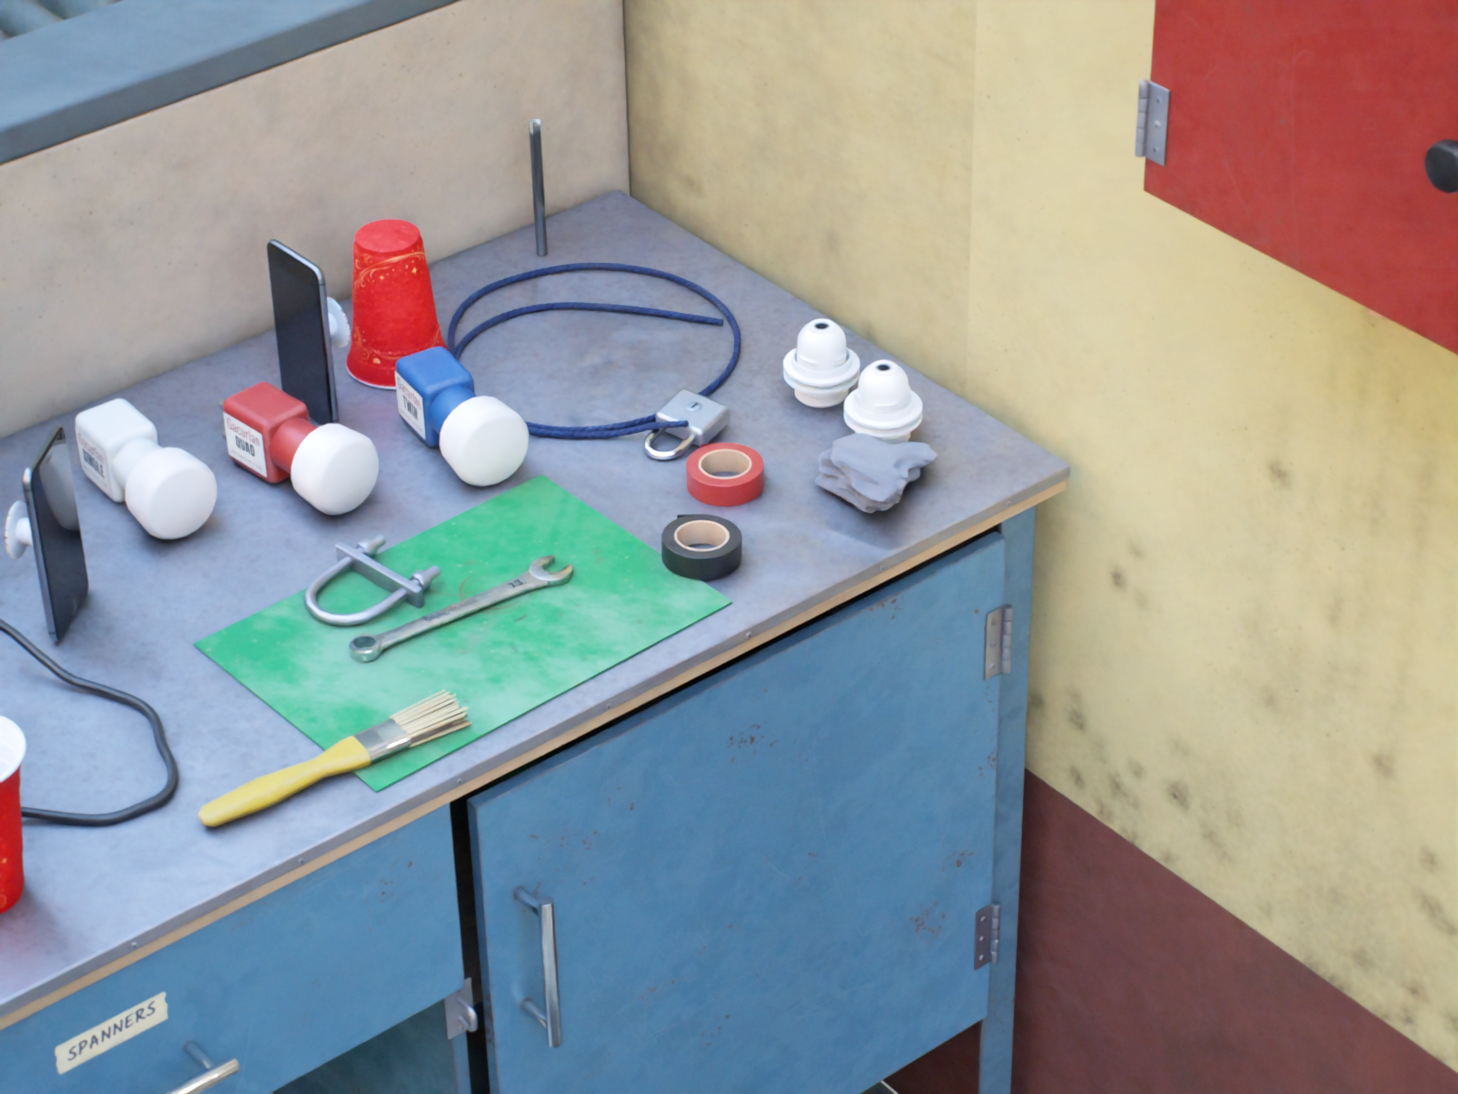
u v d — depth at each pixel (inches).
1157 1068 102.83
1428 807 87.96
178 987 80.02
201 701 85.29
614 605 88.25
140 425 92.12
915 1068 114.76
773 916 94.79
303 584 89.44
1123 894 100.73
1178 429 90.30
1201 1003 99.63
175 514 90.43
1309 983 94.99
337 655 86.66
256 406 92.82
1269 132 76.06
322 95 97.93
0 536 91.57
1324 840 92.01
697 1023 94.72
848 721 92.99
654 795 88.91
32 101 92.36
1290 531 88.19
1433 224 73.01
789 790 92.65
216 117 95.79
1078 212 90.19
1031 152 90.83
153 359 98.23
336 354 99.08
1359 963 92.84
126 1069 80.12
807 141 99.04
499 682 85.58
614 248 103.95
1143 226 88.26
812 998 97.85
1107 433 92.85
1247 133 76.65
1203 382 88.72
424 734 83.39
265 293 99.87
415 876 83.76
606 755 86.89
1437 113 71.66
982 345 95.94
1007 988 105.16
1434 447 82.60
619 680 85.69
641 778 88.24
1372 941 92.01
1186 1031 100.82
